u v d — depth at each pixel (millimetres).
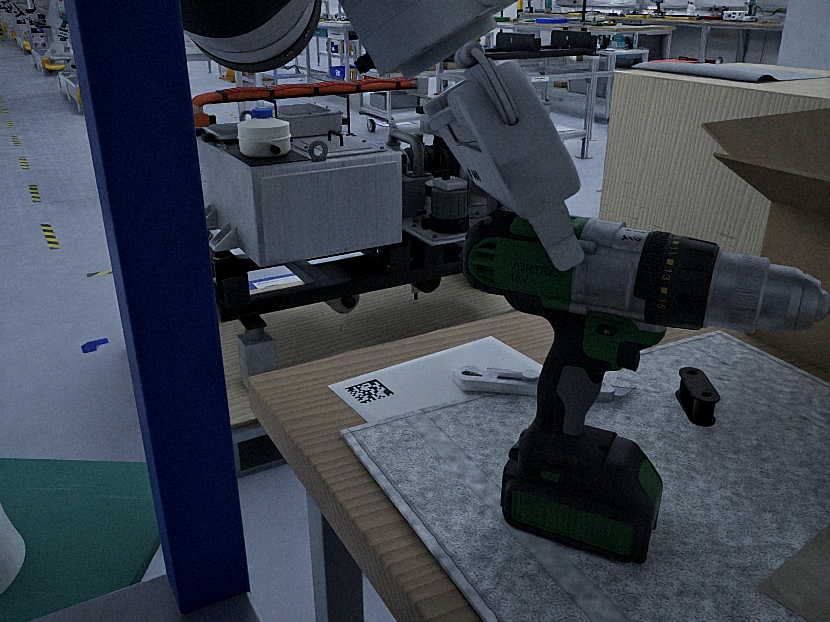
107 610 410
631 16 9574
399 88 2435
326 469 613
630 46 5971
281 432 683
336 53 12514
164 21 296
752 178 724
